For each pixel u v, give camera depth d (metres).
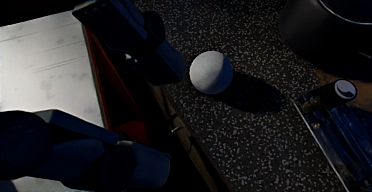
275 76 0.240
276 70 0.242
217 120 0.220
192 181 1.037
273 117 0.222
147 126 0.944
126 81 1.224
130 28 0.075
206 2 0.277
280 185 0.199
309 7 0.199
